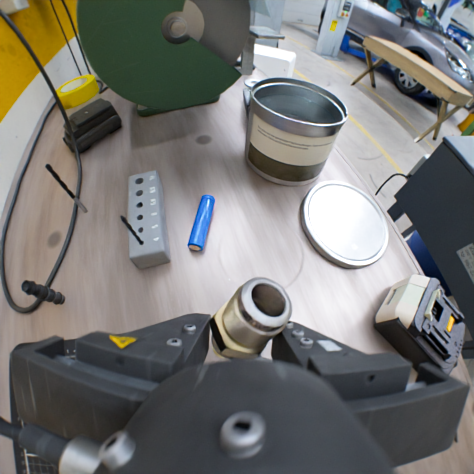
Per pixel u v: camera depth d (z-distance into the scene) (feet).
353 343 0.671
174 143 1.080
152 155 1.030
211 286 0.744
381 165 5.484
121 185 0.929
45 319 0.618
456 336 0.533
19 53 0.924
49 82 0.660
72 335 0.609
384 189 5.014
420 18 15.320
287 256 0.816
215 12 0.606
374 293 0.763
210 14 0.608
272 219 0.889
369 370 0.168
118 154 1.029
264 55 5.960
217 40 0.716
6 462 0.334
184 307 0.703
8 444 0.368
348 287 0.770
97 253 0.765
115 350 0.170
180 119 1.192
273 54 6.062
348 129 6.189
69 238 0.767
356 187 0.969
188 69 0.756
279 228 0.871
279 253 0.820
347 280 0.783
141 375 0.167
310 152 0.794
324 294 0.754
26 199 0.865
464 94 4.529
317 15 16.031
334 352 0.265
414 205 1.575
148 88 0.763
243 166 1.020
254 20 7.096
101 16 0.447
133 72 0.675
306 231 0.853
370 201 0.938
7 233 0.763
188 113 1.227
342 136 5.936
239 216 0.885
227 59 0.810
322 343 0.299
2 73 0.787
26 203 0.853
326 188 0.955
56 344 0.182
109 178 0.947
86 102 1.328
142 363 0.168
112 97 1.348
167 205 0.889
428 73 4.779
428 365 0.188
